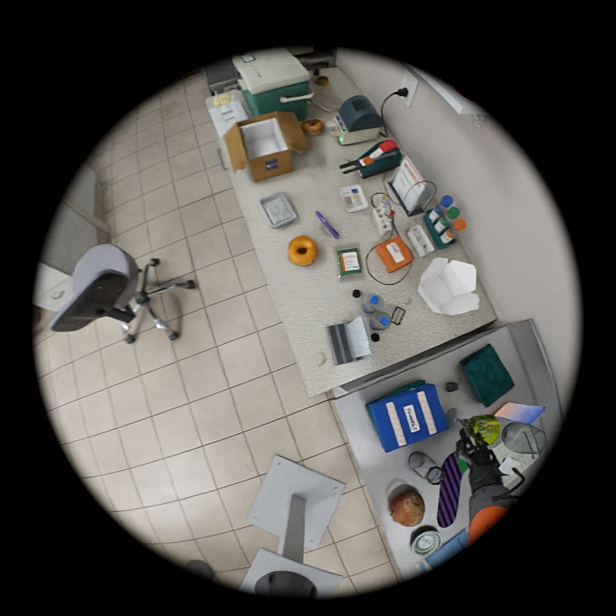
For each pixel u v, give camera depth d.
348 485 1.470
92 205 1.728
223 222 1.823
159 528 1.410
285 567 0.751
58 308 1.544
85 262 1.193
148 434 1.537
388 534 0.633
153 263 1.704
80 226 1.512
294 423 1.548
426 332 0.784
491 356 0.687
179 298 1.714
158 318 1.546
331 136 0.890
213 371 1.615
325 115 0.966
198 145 1.985
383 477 0.667
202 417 1.559
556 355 0.592
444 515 0.636
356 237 0.850
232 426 1.547
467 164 0.673
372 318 0.728
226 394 1.586
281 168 0.872
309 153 0.923
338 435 1.530
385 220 0.825
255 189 0.893
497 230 0.669
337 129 0.907
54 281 1.276
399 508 0.609
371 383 0.755
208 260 1.766
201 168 1.929
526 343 0.683
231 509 1.445
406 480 0.663
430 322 0.790
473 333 0.949
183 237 1.805
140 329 1.674
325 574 0.743
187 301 1.709
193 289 1.725
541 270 0.569
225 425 1.549
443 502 0.643
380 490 0.660
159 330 1.672
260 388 1.591
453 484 0.653
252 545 1.398
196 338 1.658
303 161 0.916
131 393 1.590
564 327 0.543
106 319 1.692
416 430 0.615
